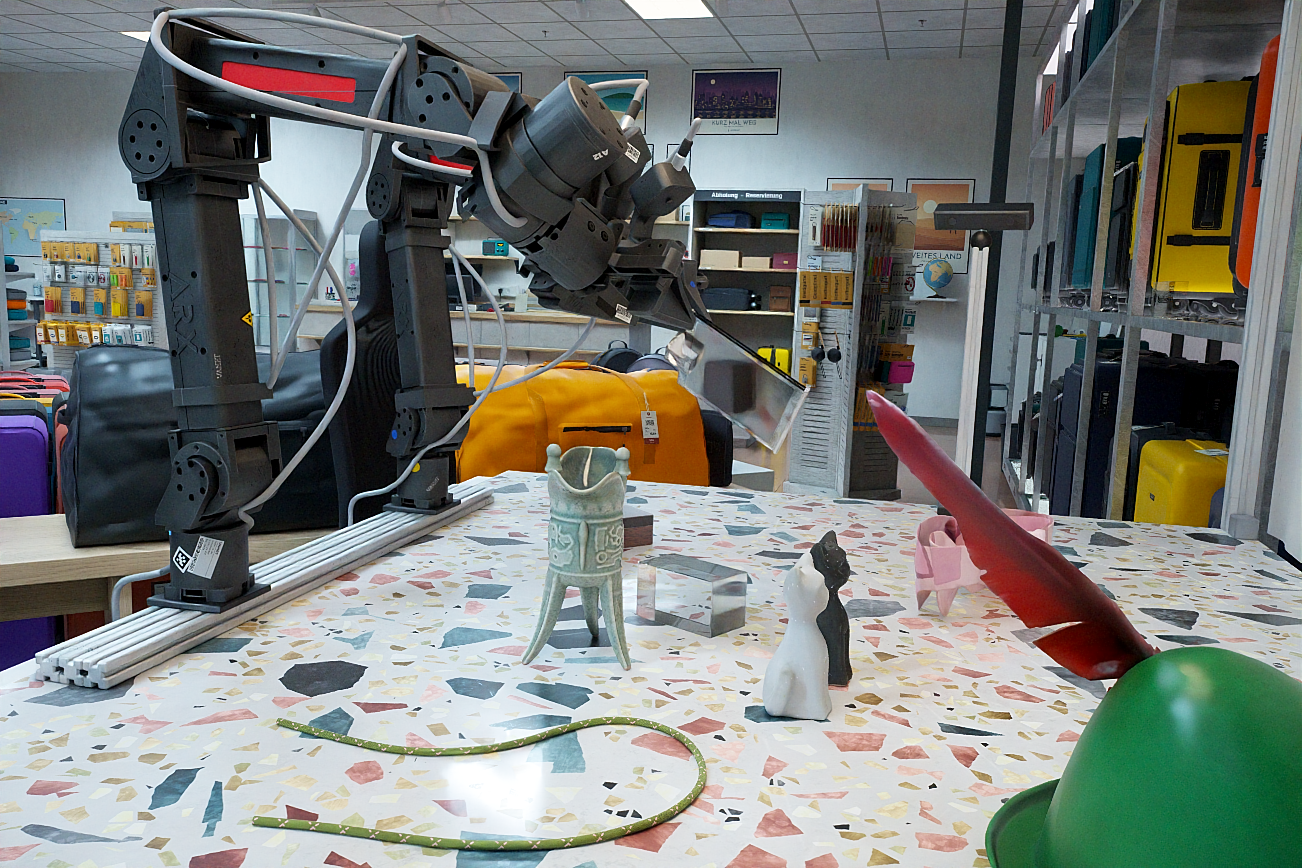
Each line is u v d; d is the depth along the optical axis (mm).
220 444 848
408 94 734
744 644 897
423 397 1218
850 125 9504
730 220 9486
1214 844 467
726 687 799
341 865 543
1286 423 1376
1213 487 2384
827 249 5555
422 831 578
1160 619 1012
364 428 2135
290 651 844
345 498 2058
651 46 9135
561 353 8119
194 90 817
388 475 2209
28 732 686
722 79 9735
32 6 8638
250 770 642
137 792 612
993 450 8256
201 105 834
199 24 827
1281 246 1341
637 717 738
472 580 1058
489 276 10577
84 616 2783
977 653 896
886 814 615
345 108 769
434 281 1245
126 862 540
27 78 11644
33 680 770
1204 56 3741
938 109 9299
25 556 2291
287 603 965
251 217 10695
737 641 904
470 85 725
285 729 701
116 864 538
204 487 845
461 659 838
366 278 2125
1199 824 470
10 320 7810
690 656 863
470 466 2766
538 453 2839
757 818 605
